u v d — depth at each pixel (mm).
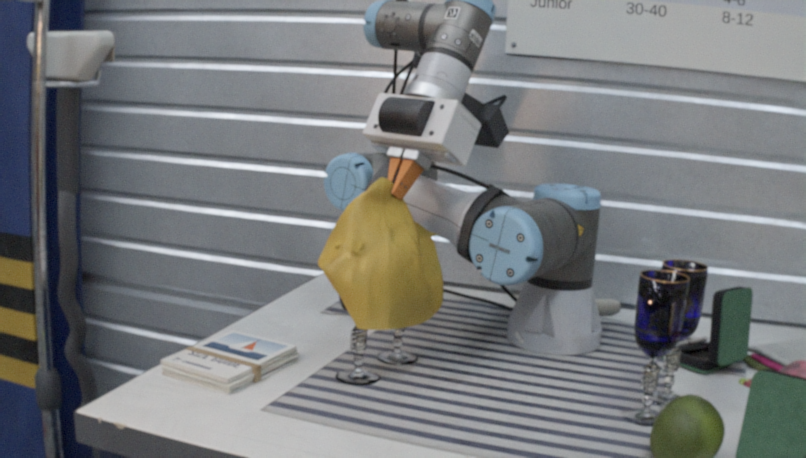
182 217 1566
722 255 1294
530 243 976
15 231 1500
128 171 1587
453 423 877
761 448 744
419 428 859
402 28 1054
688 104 1275
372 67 1419
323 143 1460
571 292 1109
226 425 840
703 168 1283
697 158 1284
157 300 1612
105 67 1569
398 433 844
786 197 1250
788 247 1260
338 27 1420
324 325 1185
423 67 1007
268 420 861
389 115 982
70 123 1111
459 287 1434
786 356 1089
